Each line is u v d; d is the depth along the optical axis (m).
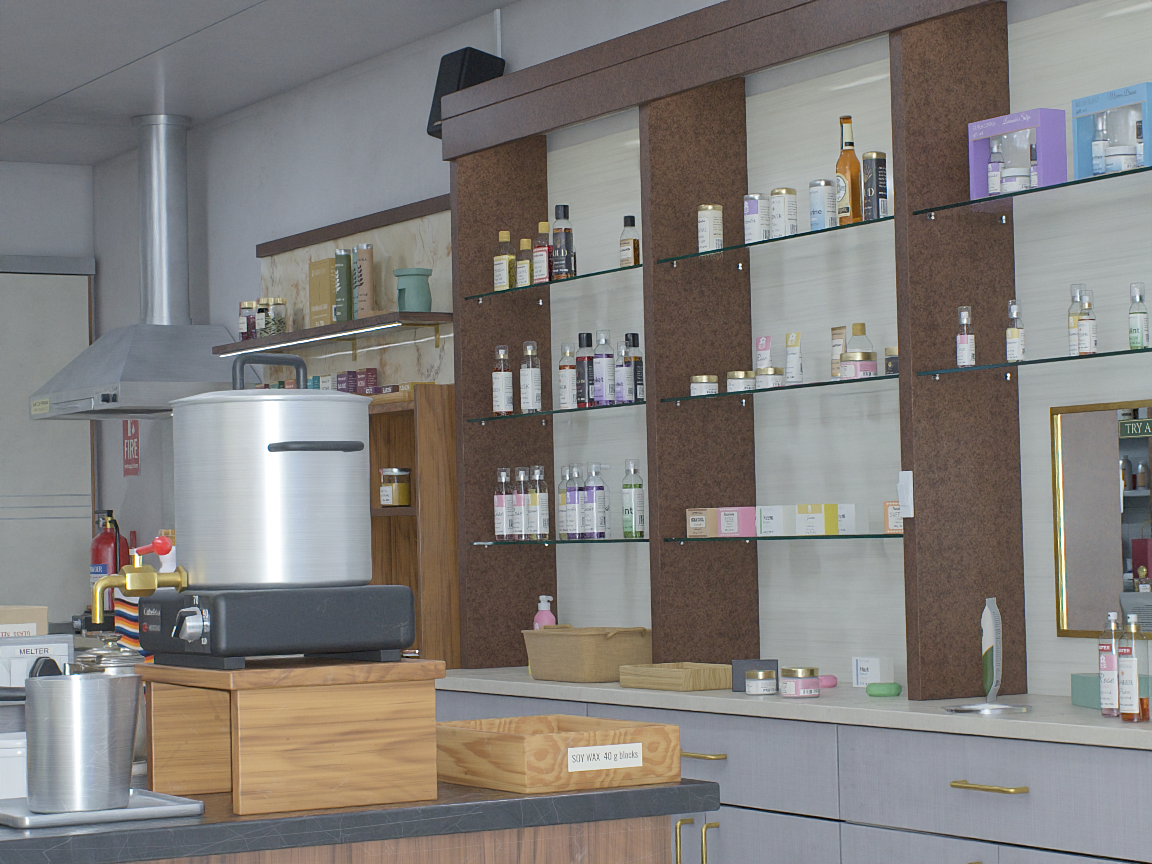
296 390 2.640
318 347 7.779
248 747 2.549
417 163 7.249
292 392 2.626
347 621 2.623
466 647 6.426
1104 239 4.815
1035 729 4.299
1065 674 4.910
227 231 8.410
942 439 4.926
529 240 6.367
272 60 7.493
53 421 9.315
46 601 9.273
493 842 2.650
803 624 5.640
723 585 5.740
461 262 6.460
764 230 5.503
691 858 5.222
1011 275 5.027
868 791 4.715
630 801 2.709
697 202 5.750
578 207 6.463
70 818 2.486
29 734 2.568
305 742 2.579
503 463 6.494
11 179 9.337
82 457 9.363
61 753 2.546
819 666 5.589
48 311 9.324
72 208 9.446
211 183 8.525
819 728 4.845
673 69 5.570
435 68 7.155
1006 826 4.384
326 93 7.762
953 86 4.977
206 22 6.923
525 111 6.126
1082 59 4.867
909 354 4.901
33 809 2.562
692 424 5.718
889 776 4.662
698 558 5.710
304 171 7.897
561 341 6.536
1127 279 4.762
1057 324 4.928
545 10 6.631
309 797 2.579
